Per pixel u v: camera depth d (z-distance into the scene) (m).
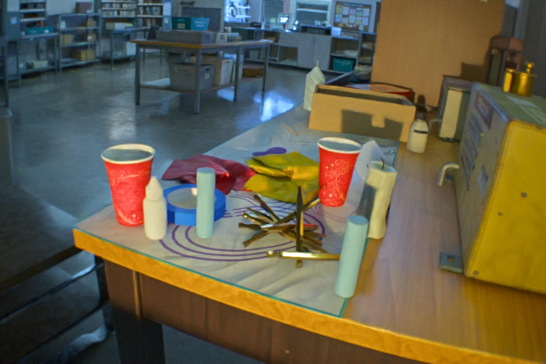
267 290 0.492
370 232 0.628
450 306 0.483
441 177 0.879
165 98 5.400
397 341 0.438
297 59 9.524
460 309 0.478
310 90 1.460
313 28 9.164
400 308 0.477
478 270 0.523
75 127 3.858
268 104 5.533
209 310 0.582
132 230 0.592
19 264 1.044
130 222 0.595
